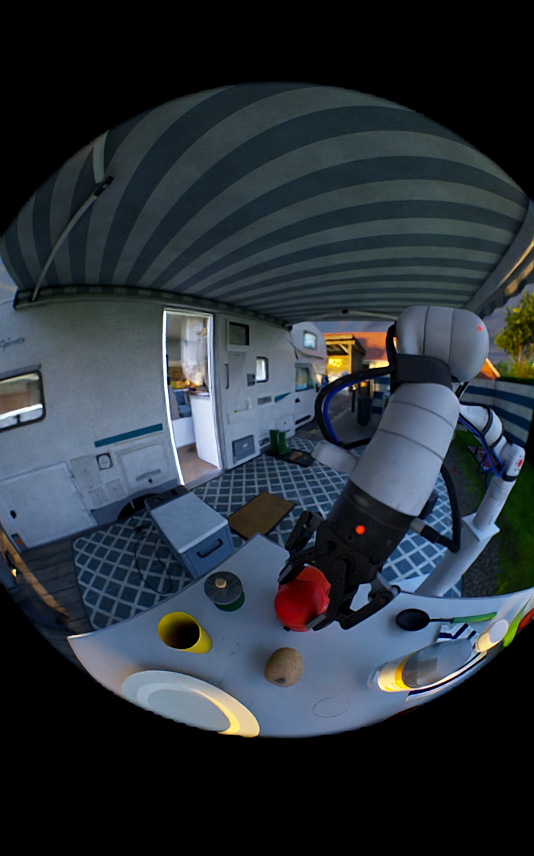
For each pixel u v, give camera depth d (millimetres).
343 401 7073
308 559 152
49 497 595
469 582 417
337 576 117
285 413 3198
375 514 111
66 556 484
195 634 167
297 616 117
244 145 147
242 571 360
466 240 311
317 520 181
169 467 1602
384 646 122
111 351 1057
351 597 112
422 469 105
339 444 204
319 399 172
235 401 2171
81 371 873
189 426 2985
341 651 139
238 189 342
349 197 354
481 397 2380
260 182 315
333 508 147
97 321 900
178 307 1469
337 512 137
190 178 244
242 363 2179
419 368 123
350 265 872
